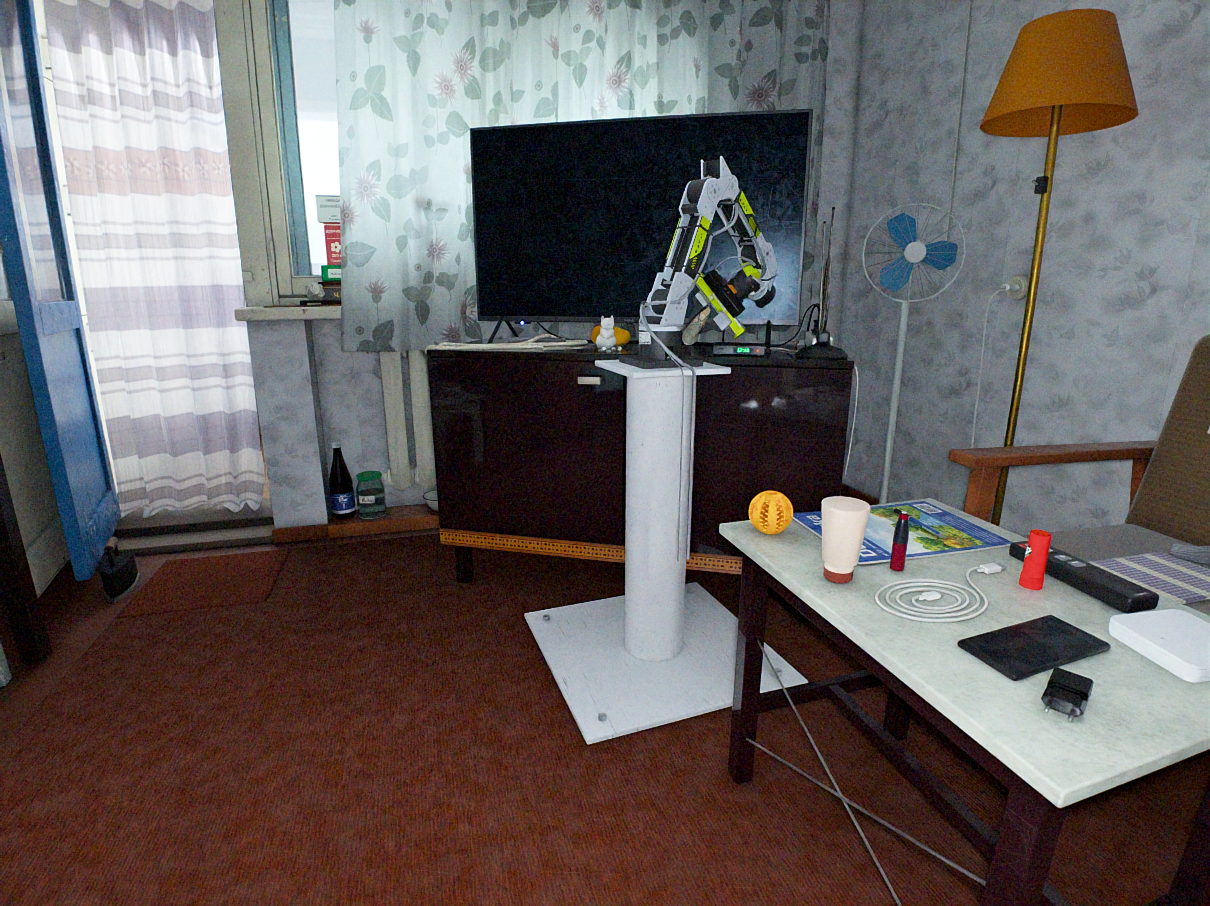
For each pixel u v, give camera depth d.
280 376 2.076
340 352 2.242
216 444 2.350
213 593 1.813
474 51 1.890
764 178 1.636
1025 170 1.773
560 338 1.820
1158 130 1.422
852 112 2.441
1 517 1.361
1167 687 0.596
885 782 1.118
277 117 1.994
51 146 1.899
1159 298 1.460
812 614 0.857
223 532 2.215
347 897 0.895
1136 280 1.508
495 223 1.832
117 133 2.079
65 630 1.602
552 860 0.965
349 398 2.290
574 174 1.745
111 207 2.082
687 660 1.484
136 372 2.216
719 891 0.912
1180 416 1.266
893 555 0.861
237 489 2.350
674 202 1.703
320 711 1.308
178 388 2.284
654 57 2.082
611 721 1.271
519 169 1.776
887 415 2.424
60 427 1.676
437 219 1.947
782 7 2.108
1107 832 0.990
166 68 2.047
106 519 2.033
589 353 1.602
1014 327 1.858
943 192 2.071
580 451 1.673
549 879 0.932
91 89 1.972
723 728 1.267
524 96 1.973
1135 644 0.659
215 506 2.389
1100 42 1.302
